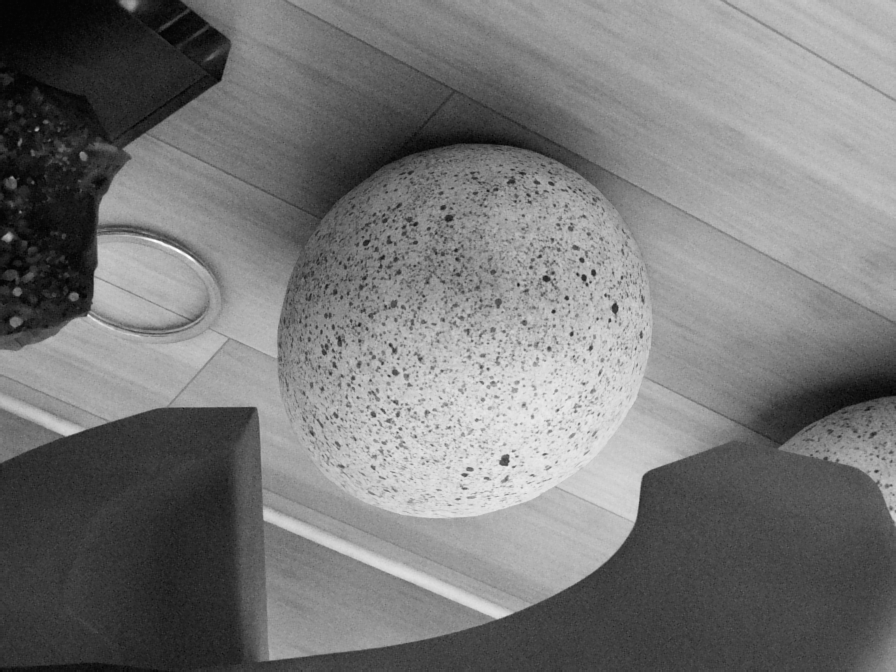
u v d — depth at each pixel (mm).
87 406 407
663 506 182
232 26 319
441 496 313
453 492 311
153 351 390
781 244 344
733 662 149
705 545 171
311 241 317
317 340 306
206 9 317
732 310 360
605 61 316
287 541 429
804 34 307
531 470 308
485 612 448
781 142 325
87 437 206
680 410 385
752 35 308
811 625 155
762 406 381
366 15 314
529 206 298
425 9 312
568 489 410
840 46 308
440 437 300
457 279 293
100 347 391
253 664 149
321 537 432
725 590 161
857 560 171
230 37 321
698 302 359
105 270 372
